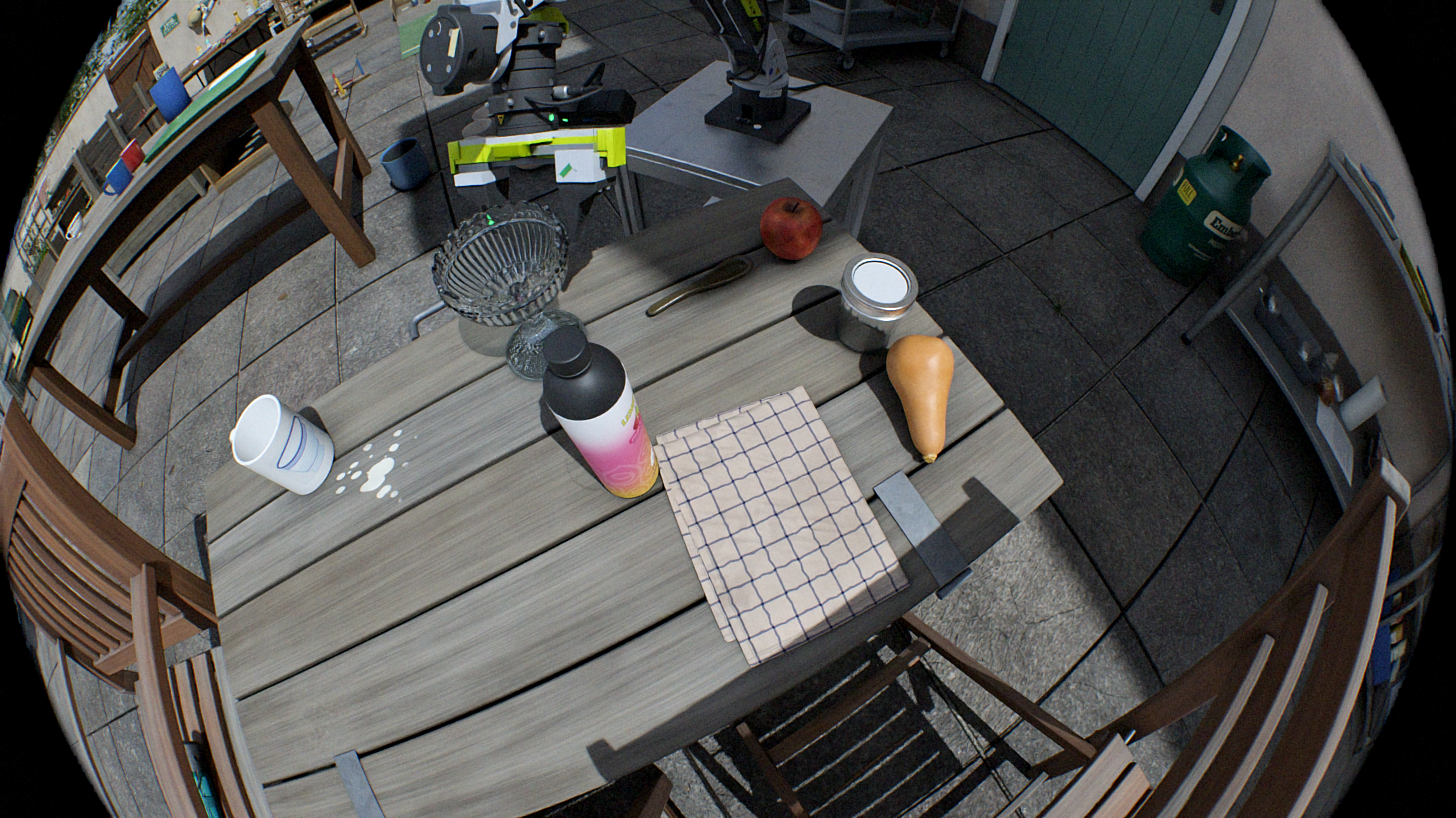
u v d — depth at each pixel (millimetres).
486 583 405
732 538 419
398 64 2227
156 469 1019
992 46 1705
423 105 1860
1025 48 1576
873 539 412
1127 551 903
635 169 775
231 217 1641
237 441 370
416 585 401
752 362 502
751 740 737
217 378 1176
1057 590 880
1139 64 1155
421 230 1403
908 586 399
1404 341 470
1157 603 839
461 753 334
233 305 1331
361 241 1272
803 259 565
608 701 361
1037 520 951
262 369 1181
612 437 320
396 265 1335
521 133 351
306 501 436
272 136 833
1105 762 361
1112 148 1501
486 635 383
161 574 320
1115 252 1337
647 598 401
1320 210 730
